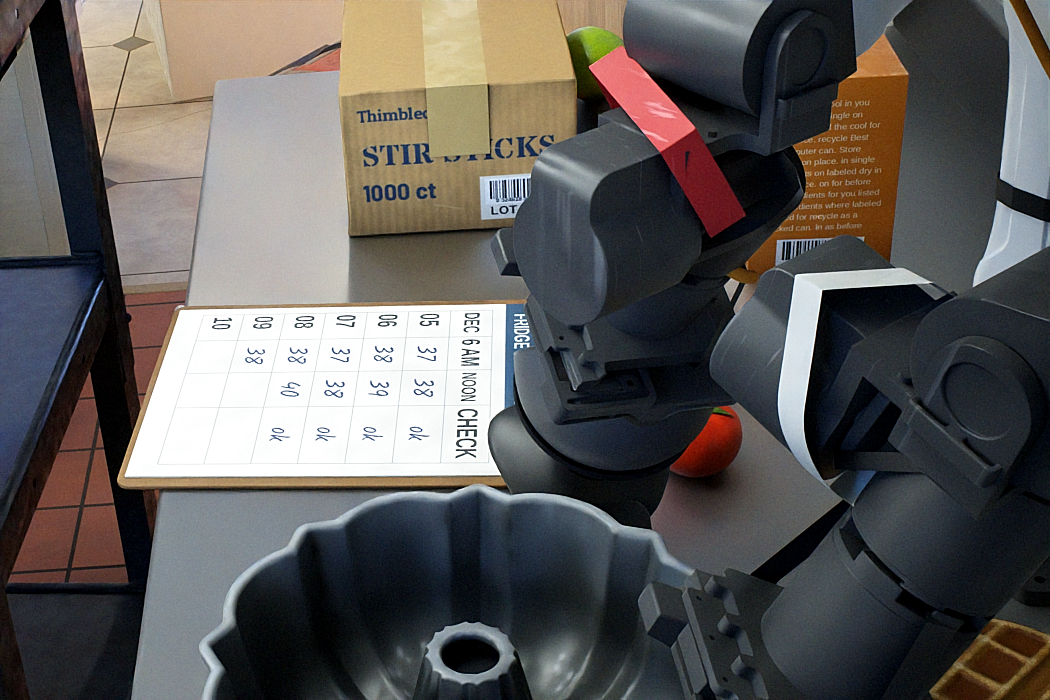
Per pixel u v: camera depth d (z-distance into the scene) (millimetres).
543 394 767
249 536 1031
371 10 1435
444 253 1317
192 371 1190
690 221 663
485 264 1296
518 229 682
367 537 896
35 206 2967
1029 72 828
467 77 1291
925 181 1347
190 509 1060
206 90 3867
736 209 663
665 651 852
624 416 811
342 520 883
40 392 1617
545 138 1300
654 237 654
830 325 539
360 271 1304
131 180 3530
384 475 1065
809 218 1215
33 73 2823
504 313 1219
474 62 1315
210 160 1504
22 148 2908
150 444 1116
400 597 918
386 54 1347
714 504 1016
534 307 770
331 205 1406
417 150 1310
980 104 1407
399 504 897
